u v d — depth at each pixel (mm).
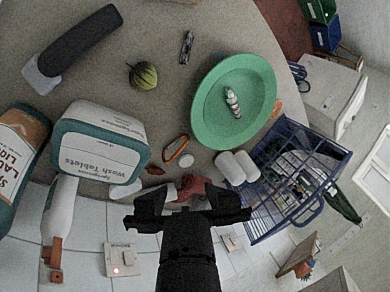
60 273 110
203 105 286
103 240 291
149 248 349
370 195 826
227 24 230
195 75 271
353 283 175
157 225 171
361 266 549
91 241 269
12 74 150
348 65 1283
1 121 127
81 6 146
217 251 476
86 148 188
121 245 302
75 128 168
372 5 468
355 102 884
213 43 245
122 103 256
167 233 139
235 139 370
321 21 970
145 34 204
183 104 299
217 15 216
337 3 801
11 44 126
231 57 234
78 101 215
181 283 80
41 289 118
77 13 150
